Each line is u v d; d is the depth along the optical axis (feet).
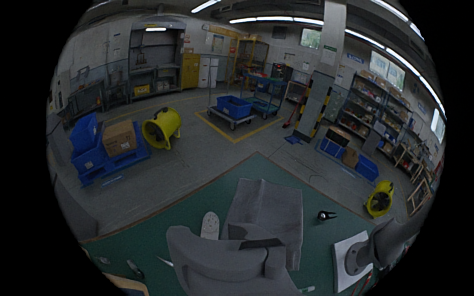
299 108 12.699
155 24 5.384
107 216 1.310
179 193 3.024
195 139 5.302
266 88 15.604
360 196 3.490
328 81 4.945
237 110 5.960
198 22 9.491
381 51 5.029
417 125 3.540
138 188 2.627
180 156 4.263
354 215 0.741
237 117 6.216
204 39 11.339
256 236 0.258
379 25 1.946
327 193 3.747
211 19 10.240
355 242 0.452
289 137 6.865
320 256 0.471
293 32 11.183
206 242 0.215
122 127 2.966
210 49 12.674
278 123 8.244
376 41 3.541
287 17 7.457
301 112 6.446
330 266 0.365
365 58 7.010
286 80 12.826
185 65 10.092
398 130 5.479
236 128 6.729
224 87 14.671
